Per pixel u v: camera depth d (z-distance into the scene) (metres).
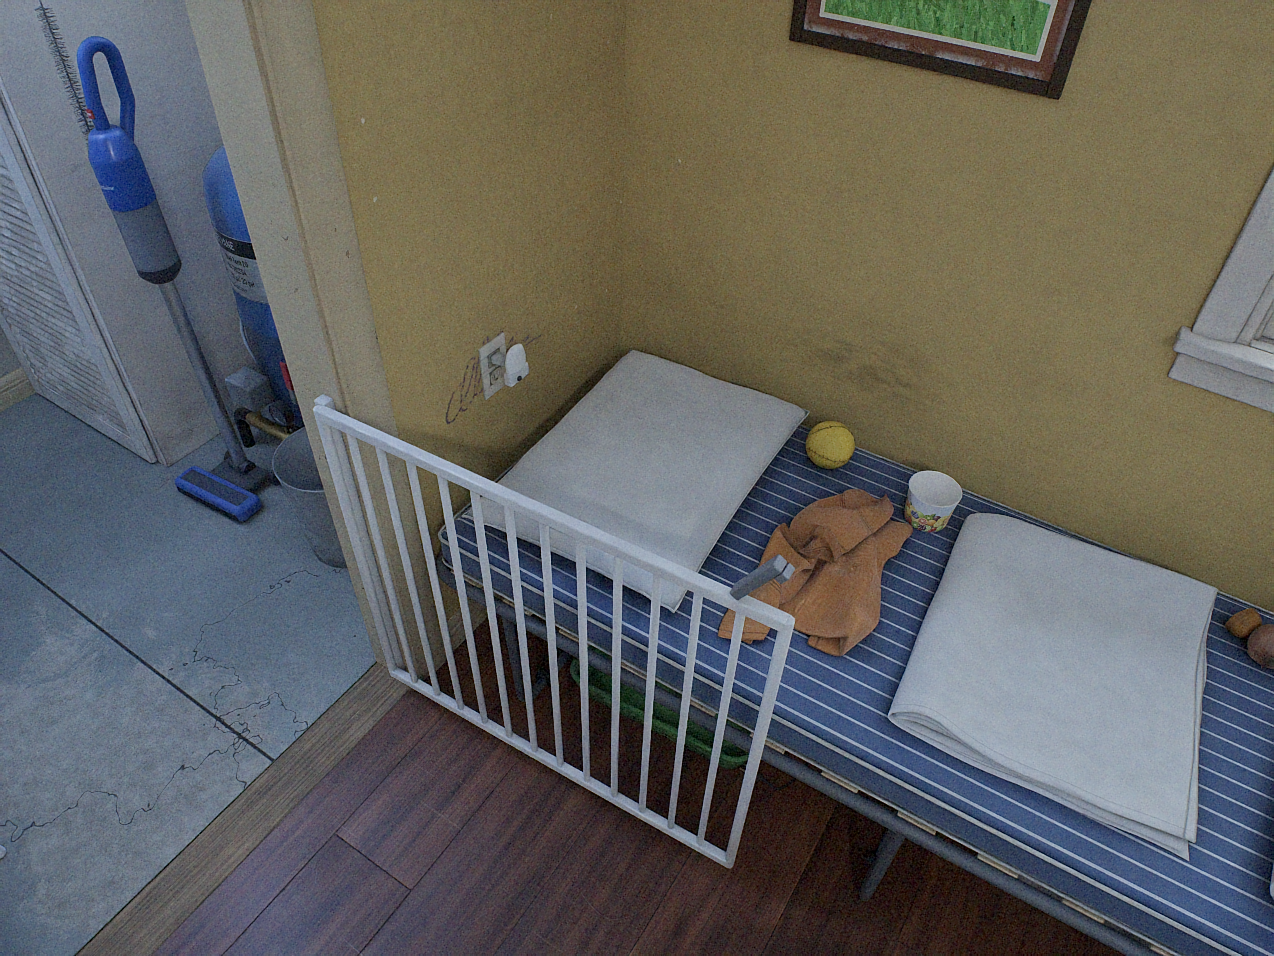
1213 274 1.275
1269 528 1.447
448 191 1.340
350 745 1.724
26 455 2.327
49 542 2.096
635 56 1.590
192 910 1.476
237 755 1.698
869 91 1.400
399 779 1.674
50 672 1.821
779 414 1.703
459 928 1.474
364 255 1.242
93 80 1.546
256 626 1.932
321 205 1.125
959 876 1.562
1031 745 1.253
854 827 1.628
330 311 1.214
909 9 1.288
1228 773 1.249
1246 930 1.081
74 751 1.688
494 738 1.747
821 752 1.303
